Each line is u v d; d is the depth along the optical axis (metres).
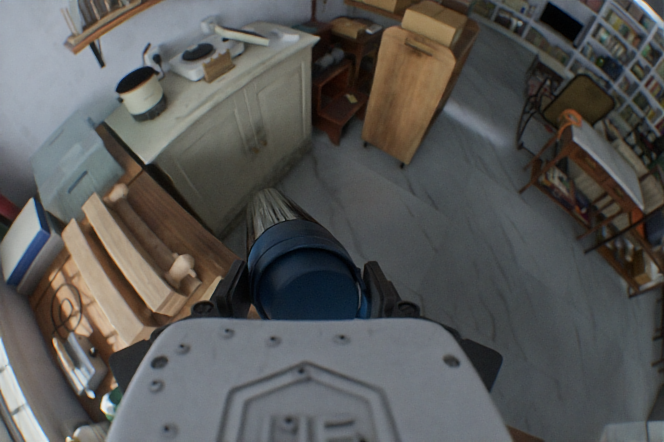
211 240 0.622
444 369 0.059
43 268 0.503
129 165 0.715
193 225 0.636
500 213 1.752
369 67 2.194
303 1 1.412
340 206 1.693
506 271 1.540
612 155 1.173
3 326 0.292
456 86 2.474
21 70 0.377
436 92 1.206
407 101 1.363
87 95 0.697
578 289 1.480
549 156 2.131
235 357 0.061
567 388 1.122
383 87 1.385
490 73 2.756
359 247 1.572
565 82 3.207
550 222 1.751
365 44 1.576
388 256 1.555
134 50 0.774
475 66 2.784
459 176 1.880
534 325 1.362
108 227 0.512
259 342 0.067
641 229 1.136
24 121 0.483
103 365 0.424
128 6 0.518
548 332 1.334
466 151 2.013
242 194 1.438
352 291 0.132
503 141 2.133
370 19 1.789
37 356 0.360
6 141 0.436
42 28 0.366
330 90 2.011
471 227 1.681
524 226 1.714
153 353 0.057
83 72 0.626
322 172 1.807
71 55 0.538
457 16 1.037
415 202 1.743
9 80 0.348
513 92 2.614
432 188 1.807
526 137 2.216
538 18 3.069
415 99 1.320
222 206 1.324
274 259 0.133
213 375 0.054
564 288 1.485
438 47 1.008
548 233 1.701
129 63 0.791
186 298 0.535
